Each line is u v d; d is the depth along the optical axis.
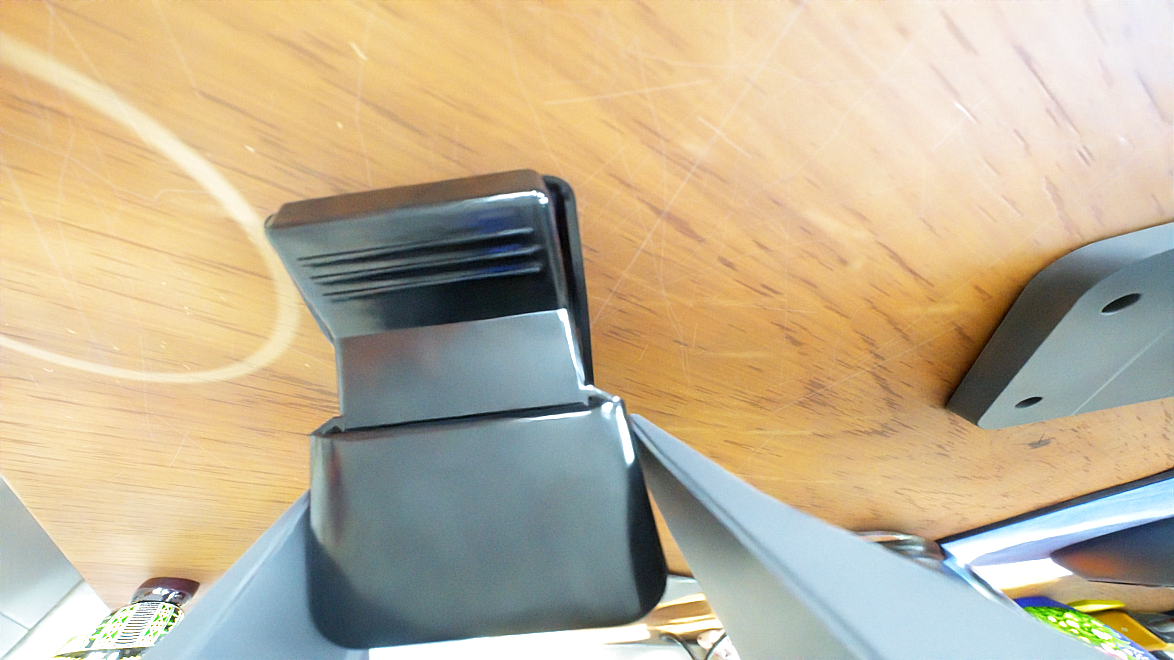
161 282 0.071
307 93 0.051
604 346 0.090
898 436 0.130
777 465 0.140
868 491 0.163
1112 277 0.071
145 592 0.182
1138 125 0.061
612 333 0.087
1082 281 0.074
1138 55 0.054
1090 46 0.053
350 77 0.050
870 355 0.098
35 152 0.055
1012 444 0.139
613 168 0.061
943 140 0.061
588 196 0.064
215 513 0.142
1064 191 0.068
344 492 0.053
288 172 0.058
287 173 0.058
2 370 0.084
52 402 0.093
